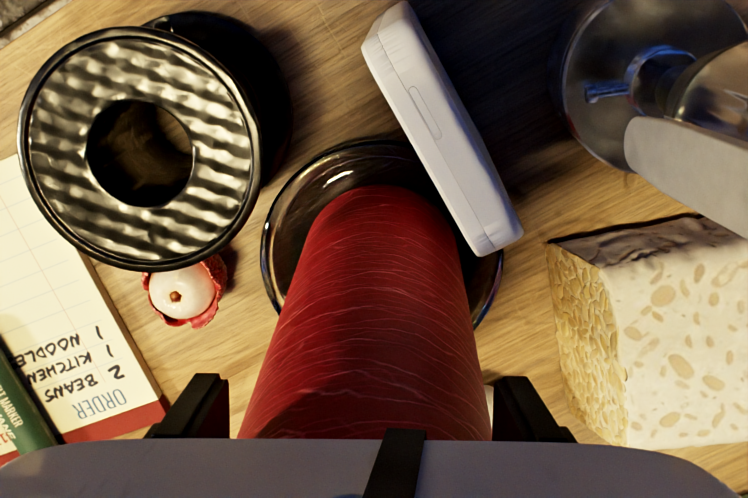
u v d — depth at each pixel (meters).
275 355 0.231
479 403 0.217
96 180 0.291
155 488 0.093
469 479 0.096
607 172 0.366
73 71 0.278
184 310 0.353
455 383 0.209
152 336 0.403
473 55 0.351
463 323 0.261
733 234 0.339
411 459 0.097
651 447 0.357
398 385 0.193
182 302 0.352
